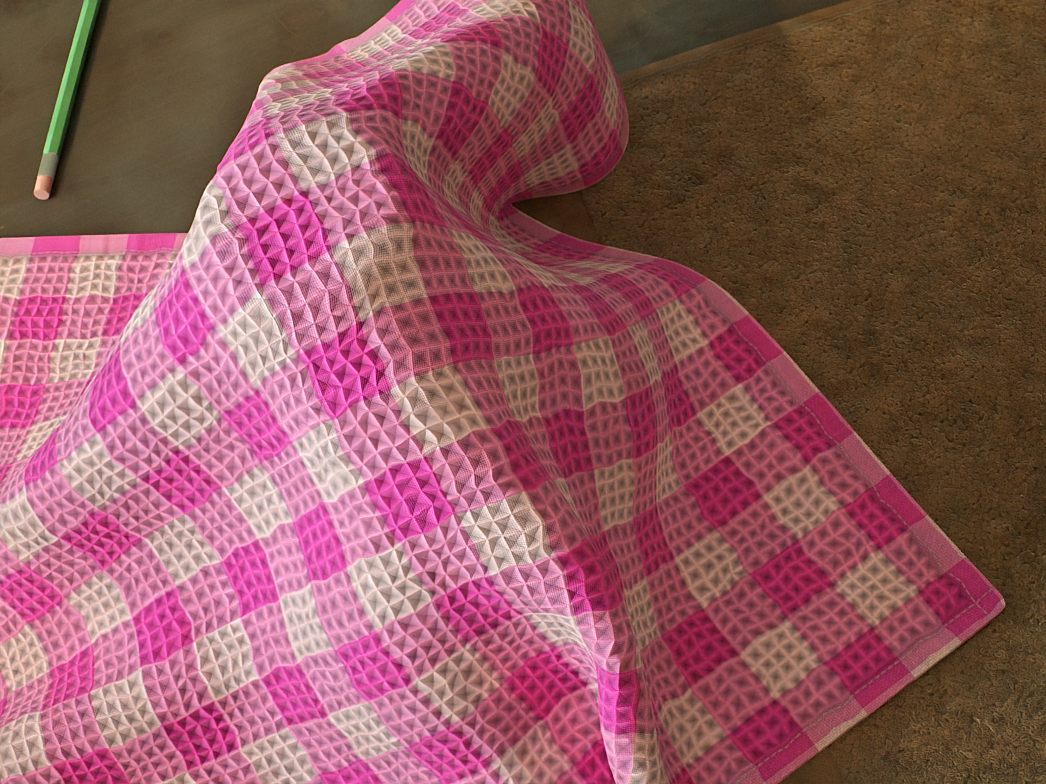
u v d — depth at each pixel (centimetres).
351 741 55.8
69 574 57.7
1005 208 66.2
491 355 51.9
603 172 68.1
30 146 73.7
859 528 59.8
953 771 55.4
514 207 68.2
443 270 50.3
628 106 70.5
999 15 71.1
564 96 61.8
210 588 56.7
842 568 59.1
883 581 58.7
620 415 57.0
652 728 53.0
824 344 64.0
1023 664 57.0
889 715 56.6
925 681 57.1
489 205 63.7
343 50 63.5
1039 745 55.5
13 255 70.3
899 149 68.1
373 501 50.8
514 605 52.1
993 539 59.3
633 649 52.1
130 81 74.9
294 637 54.8
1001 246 65.3
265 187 50.0
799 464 61.2
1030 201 66.2
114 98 74.5
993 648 57.4
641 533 58.4
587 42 62.4
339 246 48.8
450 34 57.1
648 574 58.2
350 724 55.3
